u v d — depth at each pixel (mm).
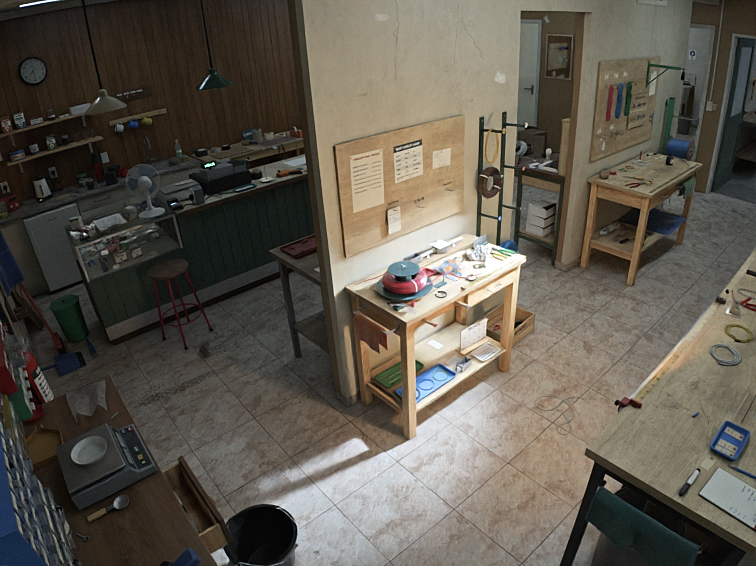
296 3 1998
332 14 2076
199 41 5258
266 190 4216
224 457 2789
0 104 4186
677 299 3910
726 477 1400
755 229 5025
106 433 1619
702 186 6047
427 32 2447
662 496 1405
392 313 2455
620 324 3671
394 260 2904
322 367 3472
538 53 7185
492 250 2990
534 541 2206
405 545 2250
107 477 1475
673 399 1746
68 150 4793
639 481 1461
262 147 5706
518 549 2179
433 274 2774
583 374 3215
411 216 2838
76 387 3390
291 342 3754
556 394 3073
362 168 2483
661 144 4985
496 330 3706
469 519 2349
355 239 2627
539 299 4059
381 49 2310
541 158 4624
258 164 6338
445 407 3053
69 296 3895
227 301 4346
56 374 3533
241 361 3581
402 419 2988
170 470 1896
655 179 3991
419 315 2426
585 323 3718
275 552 2230
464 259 2909
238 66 5670
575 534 1798
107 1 4461
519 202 4598
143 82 5042
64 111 4623
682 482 1422
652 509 1771
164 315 4003
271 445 2859
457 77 2700
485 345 3235
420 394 2875
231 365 3546
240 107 5888
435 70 2578
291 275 4695
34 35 4152
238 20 5445
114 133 5046
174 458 2790
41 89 4393
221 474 2680
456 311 3459
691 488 1397
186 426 3021
